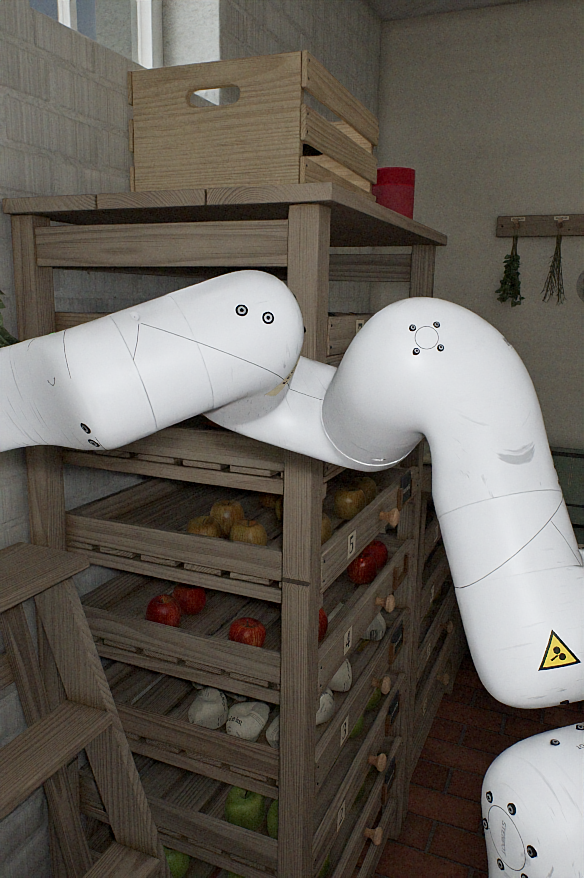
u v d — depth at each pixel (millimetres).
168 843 1222
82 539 1176
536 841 371
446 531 458
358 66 2414
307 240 870
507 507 429
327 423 534
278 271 1616
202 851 1192
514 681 409
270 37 1793
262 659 1072
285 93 973
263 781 1116
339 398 491
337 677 1333
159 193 929
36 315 1070
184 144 1043
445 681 2049
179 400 442
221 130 1018
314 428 549
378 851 1583
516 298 2510
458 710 2314
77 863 1146
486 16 2460
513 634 411
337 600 1370
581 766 386
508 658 411
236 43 1643
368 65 2510
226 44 1596
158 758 1194
